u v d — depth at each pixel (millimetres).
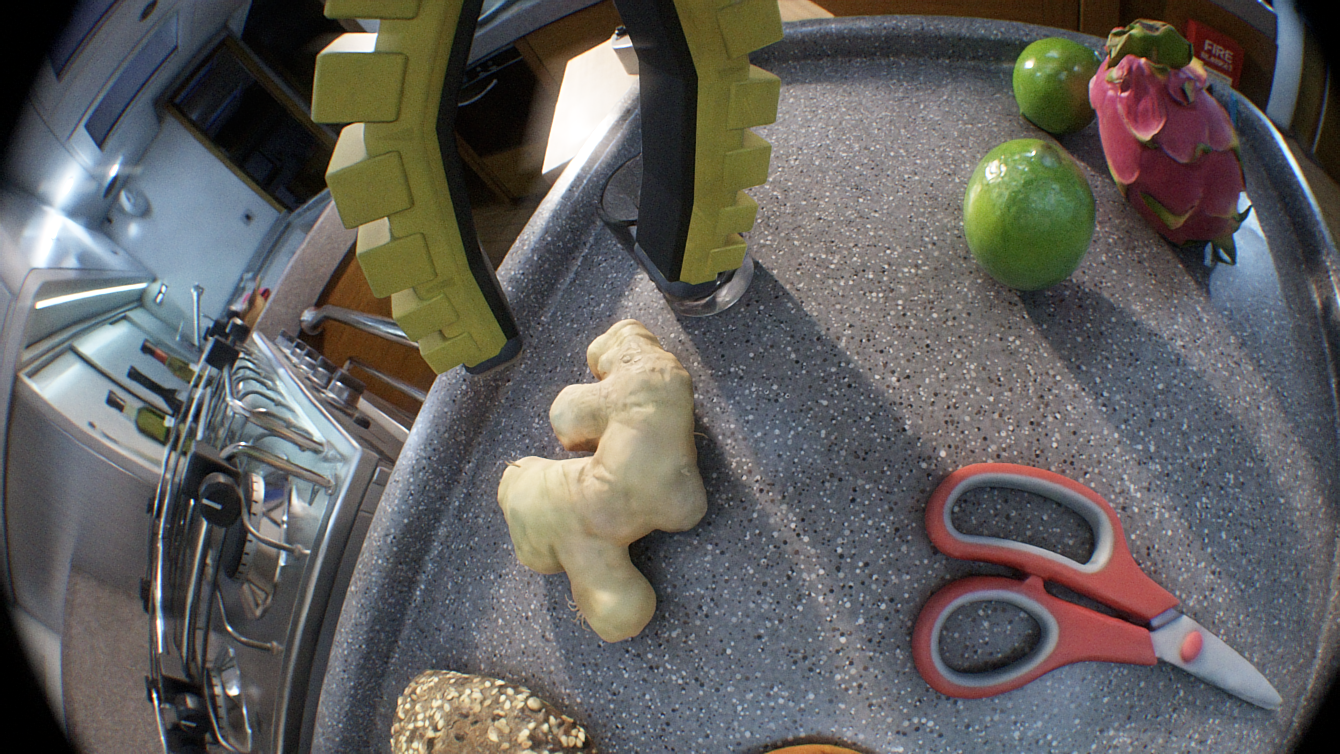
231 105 2398
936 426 141
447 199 58
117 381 509
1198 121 62
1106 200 141
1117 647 73
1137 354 113
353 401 385
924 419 143
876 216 190
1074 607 87
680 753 121
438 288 67
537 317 245
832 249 192
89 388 362
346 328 823
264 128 3243
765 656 129
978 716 92
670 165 81
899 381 153
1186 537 79
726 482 163
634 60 462
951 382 145
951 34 202
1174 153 76
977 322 149
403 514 189
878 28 225
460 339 77
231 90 2069
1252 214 89
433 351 76
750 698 123
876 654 116
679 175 79
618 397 155
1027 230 109
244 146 3049
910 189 189
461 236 64
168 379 835
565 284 255
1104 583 85
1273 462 61
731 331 193
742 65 63
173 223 1266
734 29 57
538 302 244
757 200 225
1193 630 60
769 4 55
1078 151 157
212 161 1385
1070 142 161
